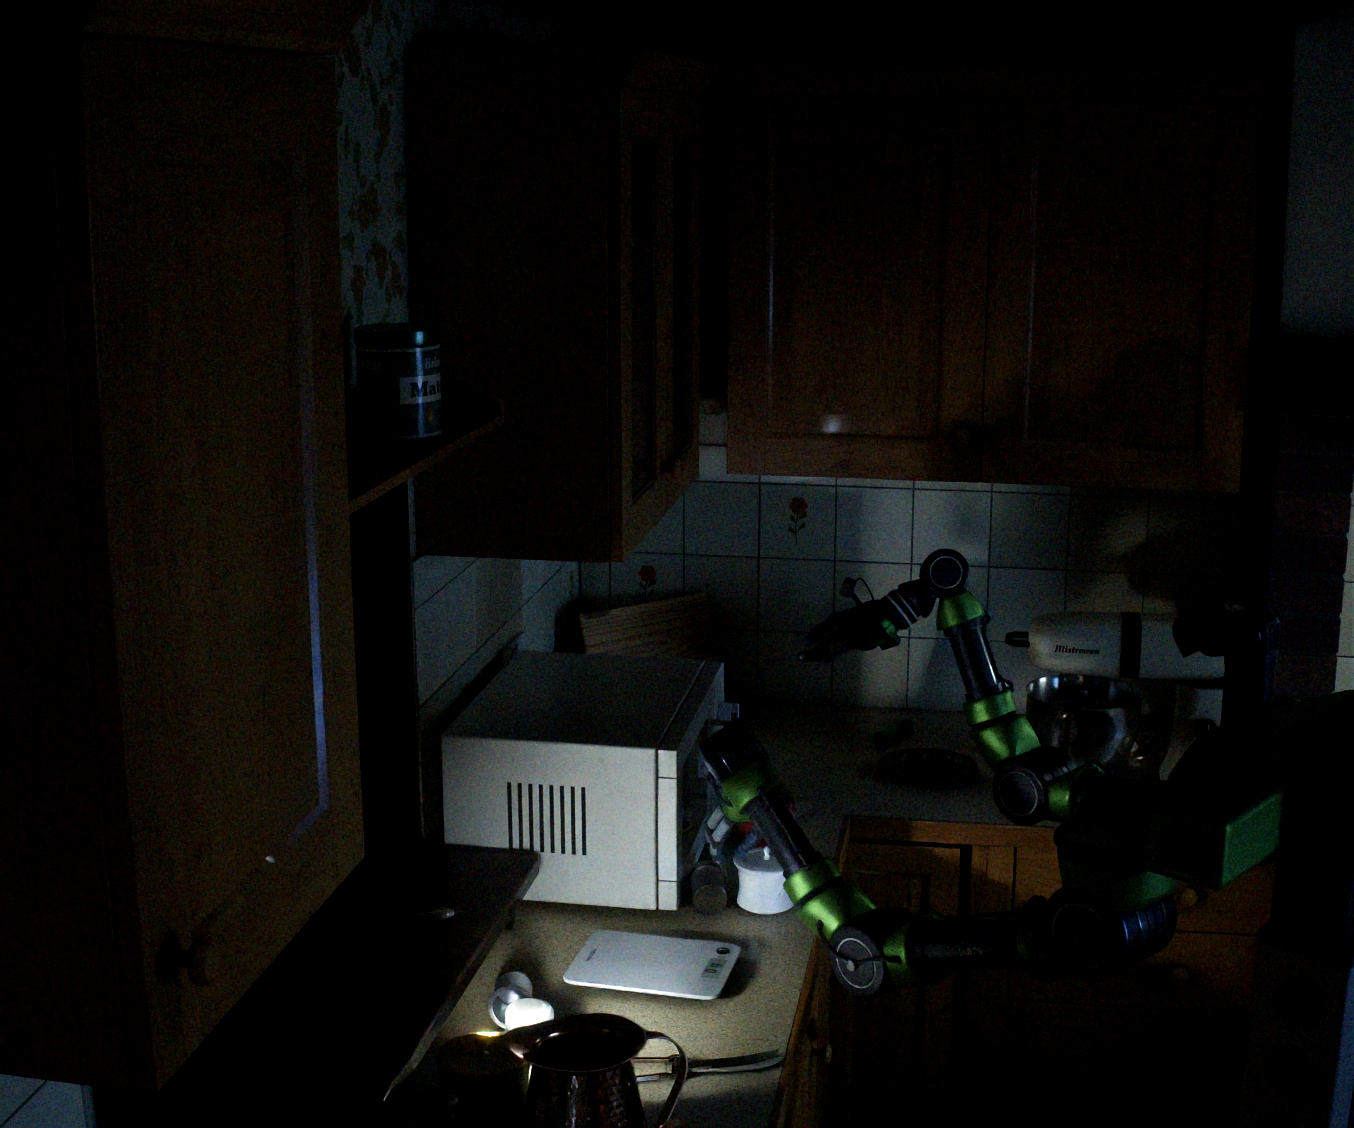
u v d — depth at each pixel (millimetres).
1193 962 3086
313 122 1374
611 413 2584
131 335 1098
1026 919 2118
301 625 1409
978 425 3214
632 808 2659
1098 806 2015
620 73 2469
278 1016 2170
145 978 1151
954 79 3062
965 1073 3204
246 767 1307
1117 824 1994
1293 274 3197
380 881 2580
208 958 1171
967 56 3365
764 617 3675
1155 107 3037
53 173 1032
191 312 1183
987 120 3089
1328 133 3130
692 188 3095
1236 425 3139
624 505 2626
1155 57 3309
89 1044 1168
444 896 2525
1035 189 3107
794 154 3160
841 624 2813
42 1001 1167
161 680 1161
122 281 1082
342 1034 2129
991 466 3227
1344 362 3059
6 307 1056
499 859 2656
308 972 2290
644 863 2676
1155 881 1998
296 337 1386
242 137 1245
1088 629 3087
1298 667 3274
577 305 2554
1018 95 3067
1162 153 3060
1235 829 1910
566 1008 2412
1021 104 3073
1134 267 3107
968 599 2686
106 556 1085
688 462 2965
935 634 3625
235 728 1285
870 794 3202
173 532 1181
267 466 1324
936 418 3231
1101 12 3215
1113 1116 3178
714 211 3511
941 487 3554
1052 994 3142
